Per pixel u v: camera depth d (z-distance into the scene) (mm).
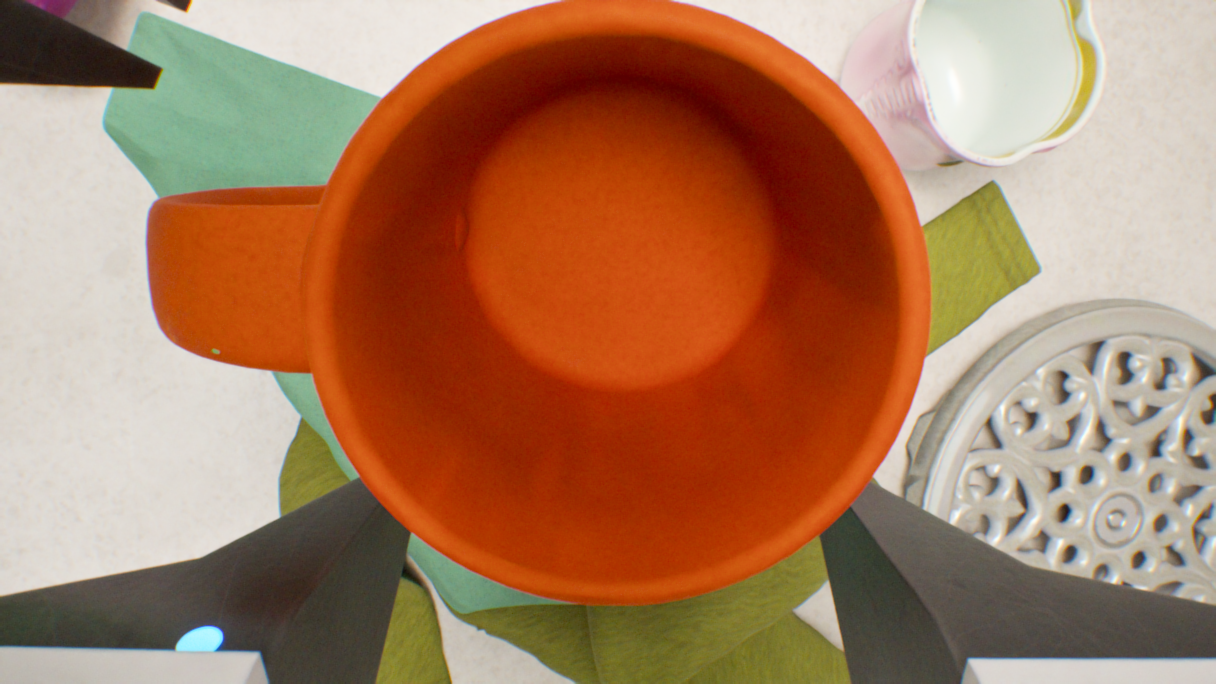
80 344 337
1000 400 386
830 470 108
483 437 135
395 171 104
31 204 328
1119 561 410
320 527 106
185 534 354
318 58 339
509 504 122
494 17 349
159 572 93
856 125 90
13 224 327
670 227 174
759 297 176
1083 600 88
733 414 149
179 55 329
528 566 110
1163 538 413
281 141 339
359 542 105
